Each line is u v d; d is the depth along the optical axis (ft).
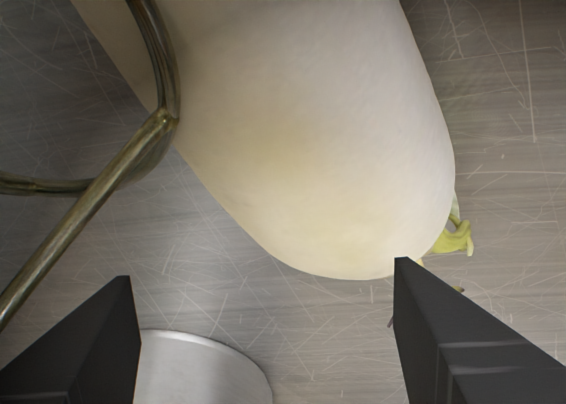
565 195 0.866
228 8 0.485
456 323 0.335
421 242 0.715
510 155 0.826
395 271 0.382
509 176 0.850
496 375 0.307
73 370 0.311
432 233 0.719
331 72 0.544
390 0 0.570
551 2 0.674
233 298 1.046
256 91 0.532
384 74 0.576
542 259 0.952
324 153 0.584
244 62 0.515
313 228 0.643
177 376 1.075
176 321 1.093
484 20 0.695
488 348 0.321
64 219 0.510
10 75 0.756
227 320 1.085
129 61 0.524
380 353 1.128
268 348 1.133
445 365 0.316
